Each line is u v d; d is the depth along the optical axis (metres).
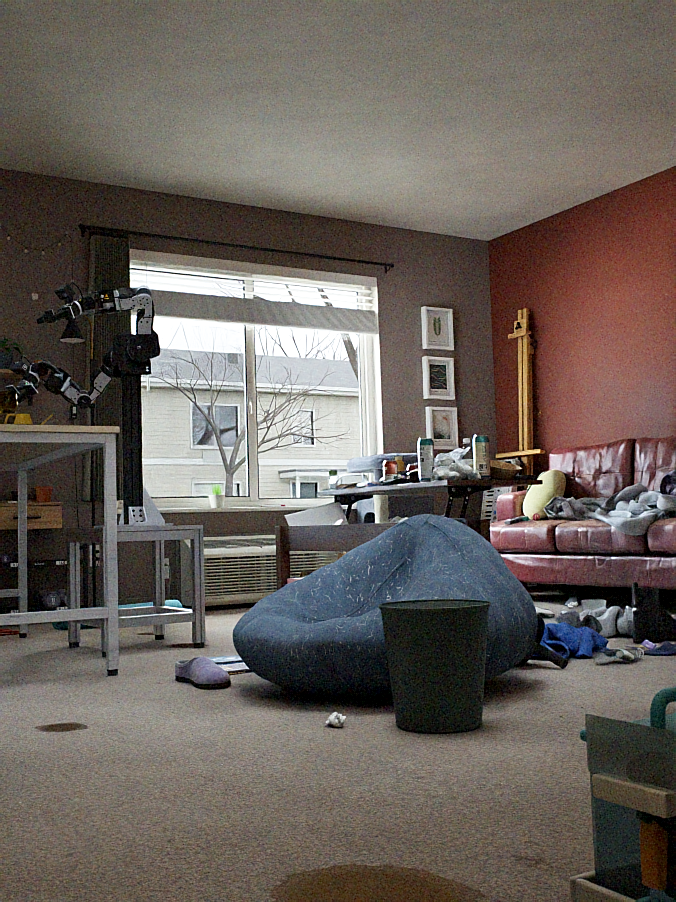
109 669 3.208
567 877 1.285
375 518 6.009
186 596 5.665
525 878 1.286
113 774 1.905
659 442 5.429
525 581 5.424
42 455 4.116
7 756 2.089
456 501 6.840
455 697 2.176
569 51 4.299
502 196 6.199
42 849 1.465
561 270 6.532
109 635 3.217
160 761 2.000
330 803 1.660
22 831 1.557
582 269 6.370
